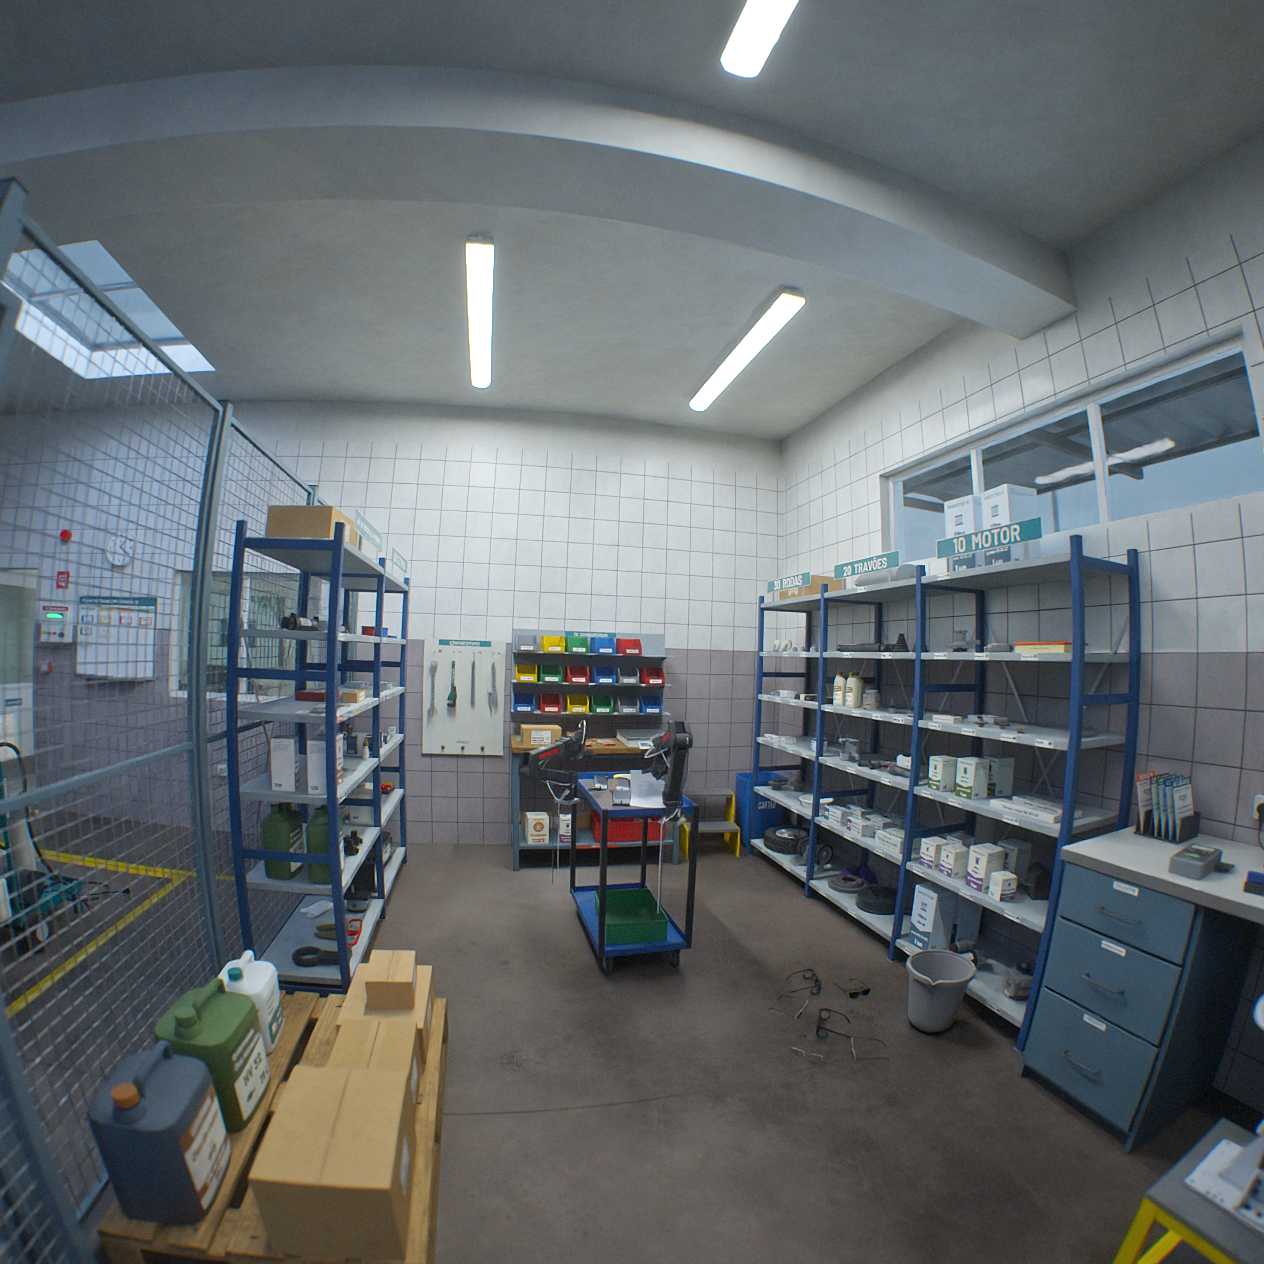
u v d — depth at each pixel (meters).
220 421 1.761
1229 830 1.364
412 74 1.356
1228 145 1.107
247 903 1.940
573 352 3.542
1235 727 1.394
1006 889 1.981
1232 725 1.406
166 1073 0.933
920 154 1.652
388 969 1.740
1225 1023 1.147
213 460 1.752
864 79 1.364
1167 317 1.560
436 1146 1.319
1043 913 1.813
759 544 4.917
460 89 1.392
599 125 1.492
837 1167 1.271
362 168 1.515
